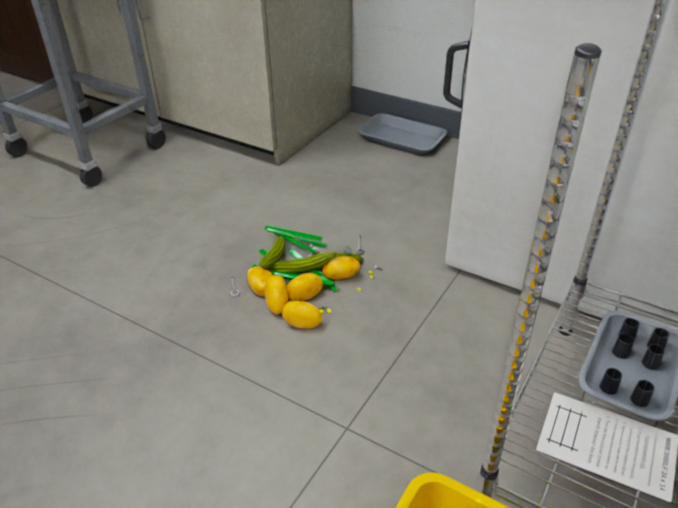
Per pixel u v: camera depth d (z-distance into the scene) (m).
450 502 0.961
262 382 1.417
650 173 1.281
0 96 2.096
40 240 1.843
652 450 1.090
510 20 1.262
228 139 2.297
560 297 1.562
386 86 2.354
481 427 1.316
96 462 1.260
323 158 2.202
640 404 1.155
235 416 1.344
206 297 1.641
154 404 1.371
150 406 1.367
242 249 1.800
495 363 1.454
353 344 1.505
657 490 1.030
